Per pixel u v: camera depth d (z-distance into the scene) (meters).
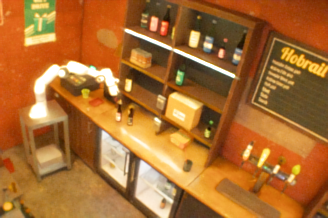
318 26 1.634
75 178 3.106
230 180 2.240
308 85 1.794
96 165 3.109
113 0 2.864
